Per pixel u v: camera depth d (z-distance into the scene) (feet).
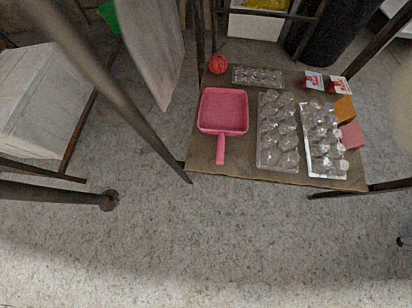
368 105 2.748
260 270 1.806
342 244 1.864
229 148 1.394
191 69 3.202
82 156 2.486
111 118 2.680
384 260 1.741
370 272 1.702
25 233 2.006
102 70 0.348
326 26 2.416
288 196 2.147
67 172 2.381
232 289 1.736
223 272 1.814
